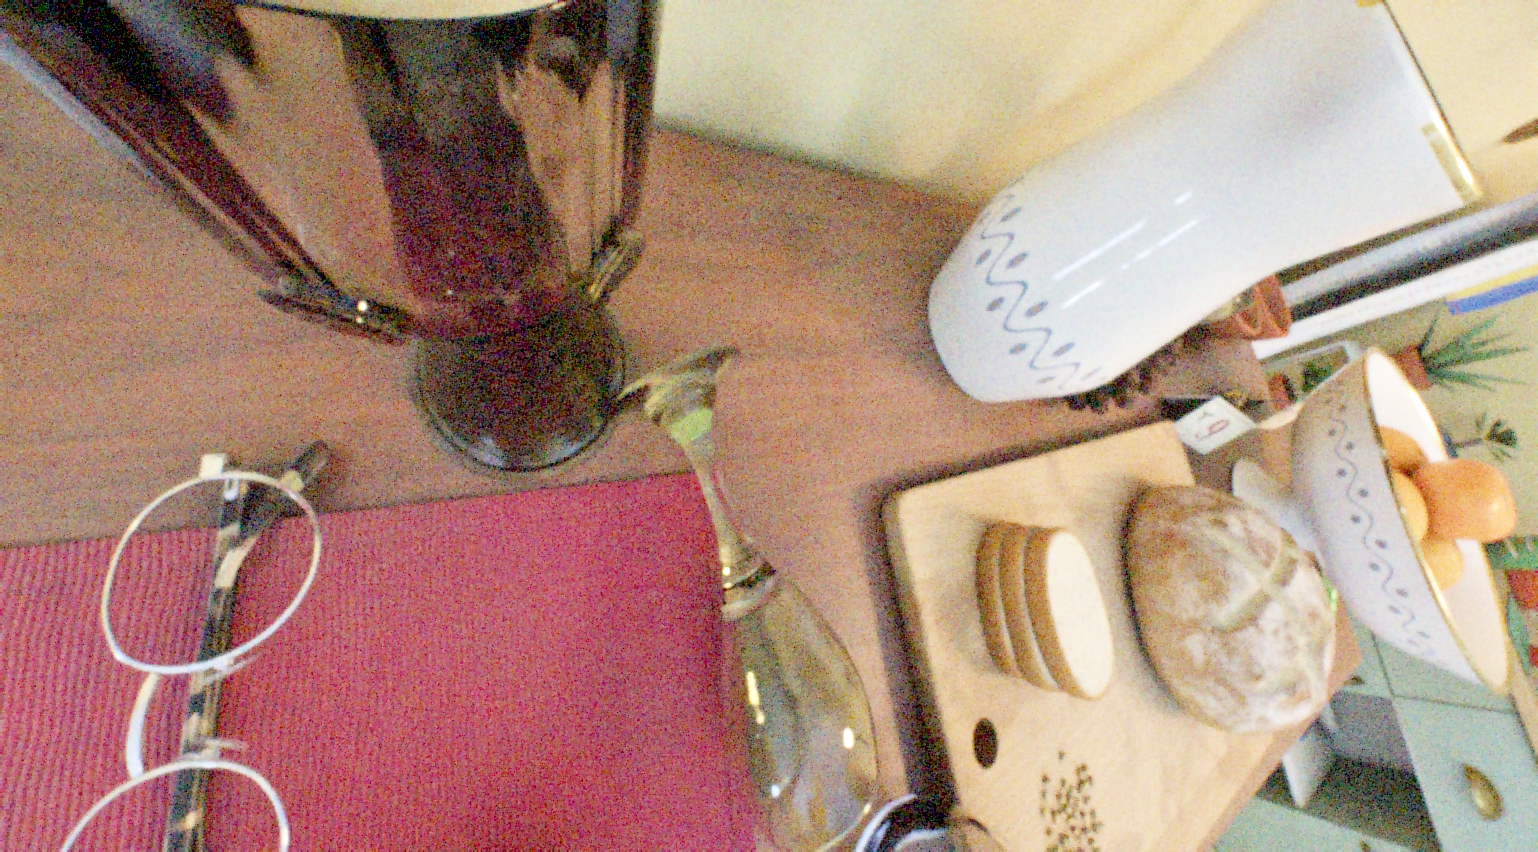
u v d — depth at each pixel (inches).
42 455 5.08
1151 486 14.62
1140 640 12.43
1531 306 42.64
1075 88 12.18
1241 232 7.11
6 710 4.51
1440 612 12.69
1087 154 8.76
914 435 11.46
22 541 4.87
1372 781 49.83
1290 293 26.47
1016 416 13.53
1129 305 8.49
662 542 7.97
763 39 9.44
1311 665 10.58
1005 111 12.49
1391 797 47.19
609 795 6.74
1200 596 10.90
